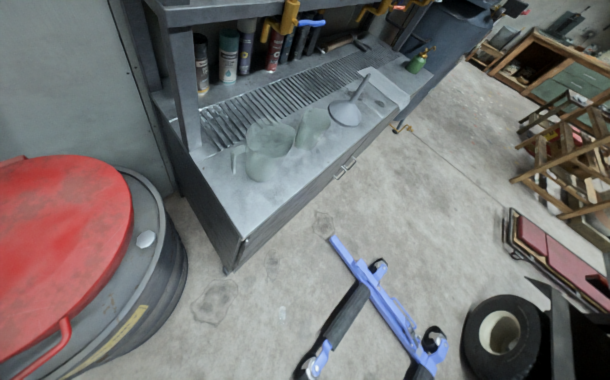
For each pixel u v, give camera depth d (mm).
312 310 1141
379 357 1086
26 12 447
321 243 1372
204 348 958
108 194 508
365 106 950
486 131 2774
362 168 1857
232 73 787
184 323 993
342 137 788
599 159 1940
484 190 2058
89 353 443
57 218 451
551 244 1685
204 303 1053
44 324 364
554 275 1646
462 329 1258
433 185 1936
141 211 642
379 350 1103
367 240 1459
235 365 949
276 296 1141
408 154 2119
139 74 696
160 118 799
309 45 1063
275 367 975
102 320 485
